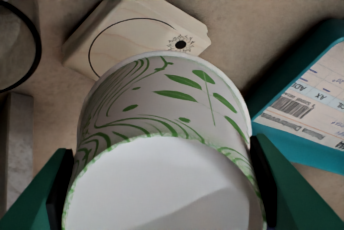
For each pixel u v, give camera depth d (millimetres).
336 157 467
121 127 140
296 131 436
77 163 145
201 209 137
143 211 137
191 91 174
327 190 542
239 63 367
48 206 128
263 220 133
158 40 308
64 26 317
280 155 141
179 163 135
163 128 131
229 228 138
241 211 137
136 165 135
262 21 339
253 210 137
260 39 352
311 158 443
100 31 296
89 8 309
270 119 416
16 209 122
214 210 137
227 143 138
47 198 130
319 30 341
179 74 196
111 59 314
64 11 308
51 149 411
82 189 136
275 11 334
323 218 109
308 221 108
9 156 319
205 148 134
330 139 454
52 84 354
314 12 339
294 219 110
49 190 133
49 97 364
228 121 163
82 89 363
